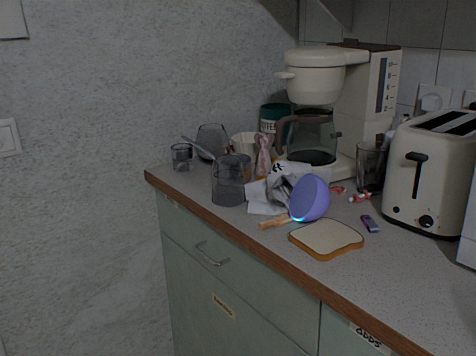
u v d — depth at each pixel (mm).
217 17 1128
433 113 845
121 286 1190
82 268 1097
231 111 1252
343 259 697
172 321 1328
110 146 1046
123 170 1088
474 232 620
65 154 982
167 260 1223
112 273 1158
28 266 1005
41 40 881
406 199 757
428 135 710
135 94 1047
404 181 751
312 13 1260
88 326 1160
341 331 666
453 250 711
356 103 973
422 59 1020
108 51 974
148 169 1121
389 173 778
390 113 982
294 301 750
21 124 904
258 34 1231
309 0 1257
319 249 705
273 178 917
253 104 1298
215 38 1144
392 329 545
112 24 962
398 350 543
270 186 873
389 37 1076
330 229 766
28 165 938
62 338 1120
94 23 937
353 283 636
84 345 1170
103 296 1162
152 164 1136
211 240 957
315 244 720
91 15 928
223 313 1005
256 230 797
